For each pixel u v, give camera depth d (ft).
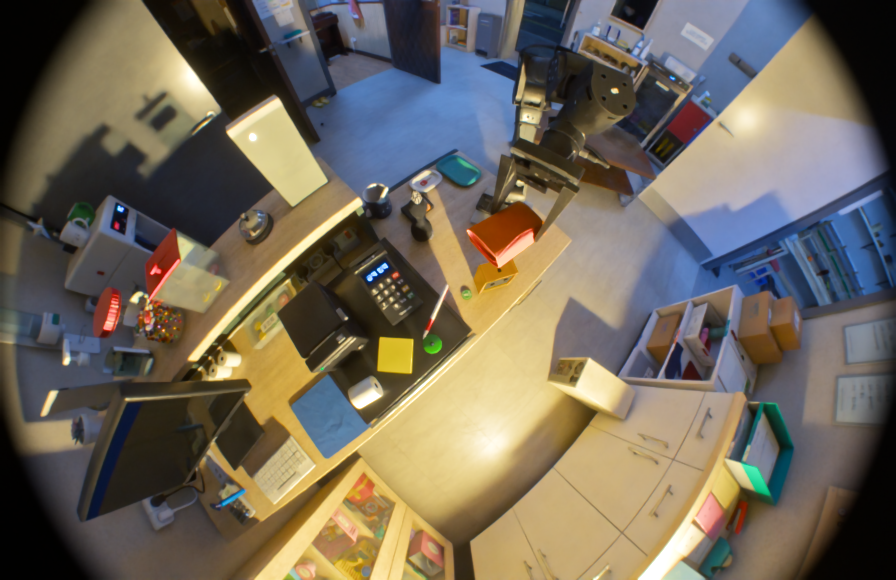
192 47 3.756
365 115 6.622
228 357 1.596
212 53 4.555
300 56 5.218
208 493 1.242
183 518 0.934
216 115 1.989
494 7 6.404
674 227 5.166
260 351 1.790
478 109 6.749
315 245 2.089
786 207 2.010
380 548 1.855
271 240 1.283
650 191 5.192
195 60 4.219
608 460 2.474
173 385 0.776
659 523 1.164
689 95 4.144
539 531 2.209
